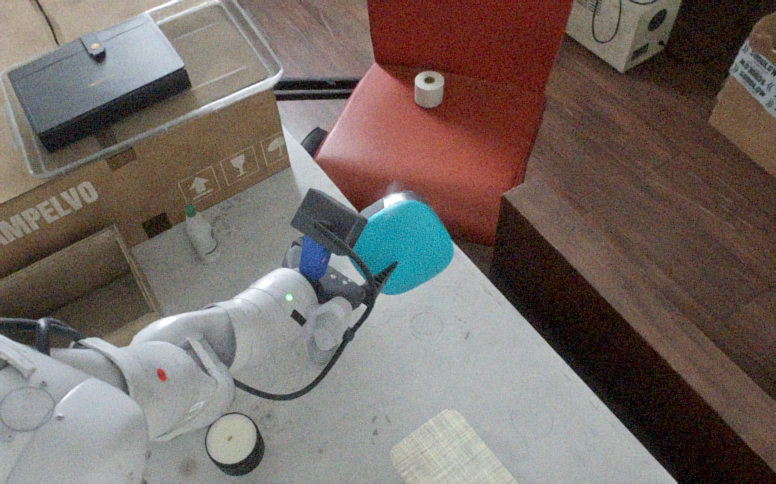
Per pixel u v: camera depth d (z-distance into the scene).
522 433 0.977
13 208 1.069
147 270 1.236
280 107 2.491
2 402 0.282
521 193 1.154
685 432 1.007
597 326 1.088
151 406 0.456
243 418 0.988
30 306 1.160
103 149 1.094
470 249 2.056
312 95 2.177
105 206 1.163
